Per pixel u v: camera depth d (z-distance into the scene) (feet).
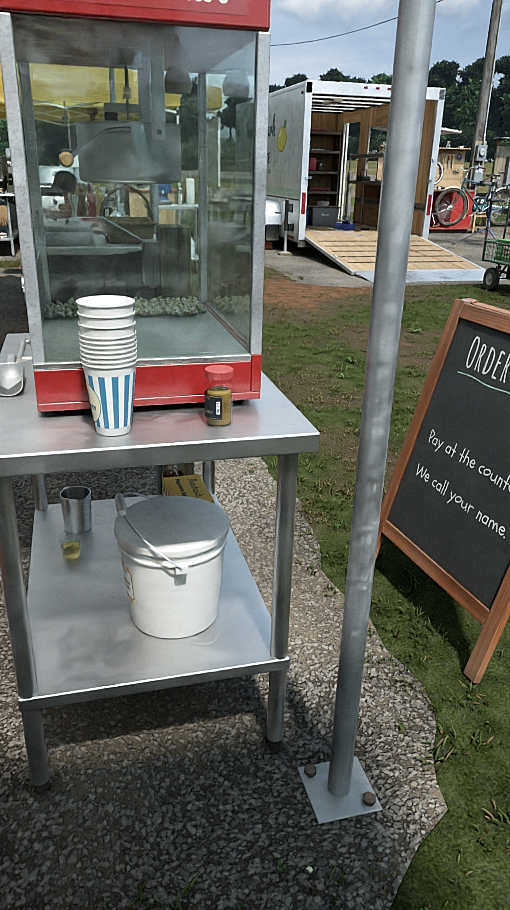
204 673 4.510
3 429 3.861
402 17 2.861
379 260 3.253
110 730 5.105
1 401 4.313
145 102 4.674
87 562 5.713
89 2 3.290
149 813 4.457
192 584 4.627
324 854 4.218
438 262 29.811
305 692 5.524
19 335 5.981
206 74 5.111
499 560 5.593
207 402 3.923
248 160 40.707
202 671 4.511
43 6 3.252
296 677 5.685
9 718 5.192
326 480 9.343
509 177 53.152
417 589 6.946
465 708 5.410
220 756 4.903
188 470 7.049
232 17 3.468
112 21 3.375
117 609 5.117
